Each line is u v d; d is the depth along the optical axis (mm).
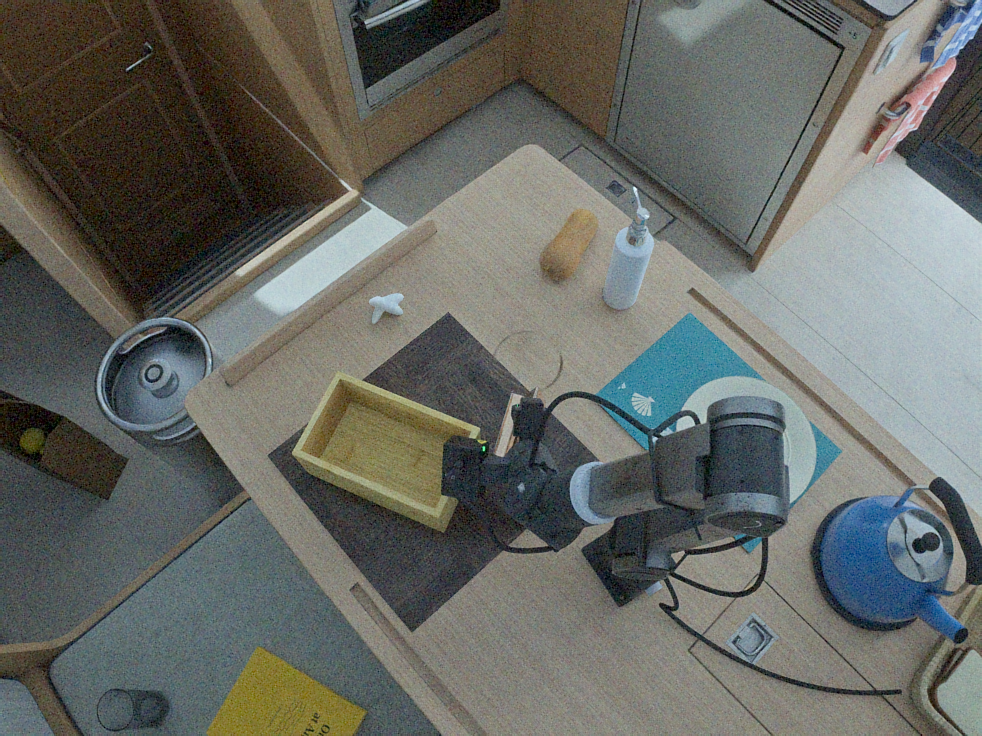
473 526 919
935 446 1745
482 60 2035
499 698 830
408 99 1934
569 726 815
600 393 995
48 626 1574
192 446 1310
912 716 804
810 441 942
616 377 1005
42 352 1895
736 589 881
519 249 1106
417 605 876
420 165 2154
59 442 1497
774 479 501
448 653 854
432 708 826
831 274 1973
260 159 2801
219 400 1002
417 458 948
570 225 1067
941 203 2088
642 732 810
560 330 1044
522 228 1123
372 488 853
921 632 848
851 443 962
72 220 2501
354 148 1923
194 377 1310
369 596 884
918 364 1847
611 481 616
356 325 1051
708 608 872
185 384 1302
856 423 975
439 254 1104
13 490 1721
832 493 932
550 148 2178
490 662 849
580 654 851
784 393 972
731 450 514
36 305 1963
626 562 752
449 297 1070
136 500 1711
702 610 871
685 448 543
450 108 2096
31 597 1603
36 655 1113
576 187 1158
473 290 1075
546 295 1070
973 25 1506
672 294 1068
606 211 1136
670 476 548
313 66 1700
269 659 1123
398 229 2051
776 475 503
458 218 1133
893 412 1788
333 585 890
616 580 879
